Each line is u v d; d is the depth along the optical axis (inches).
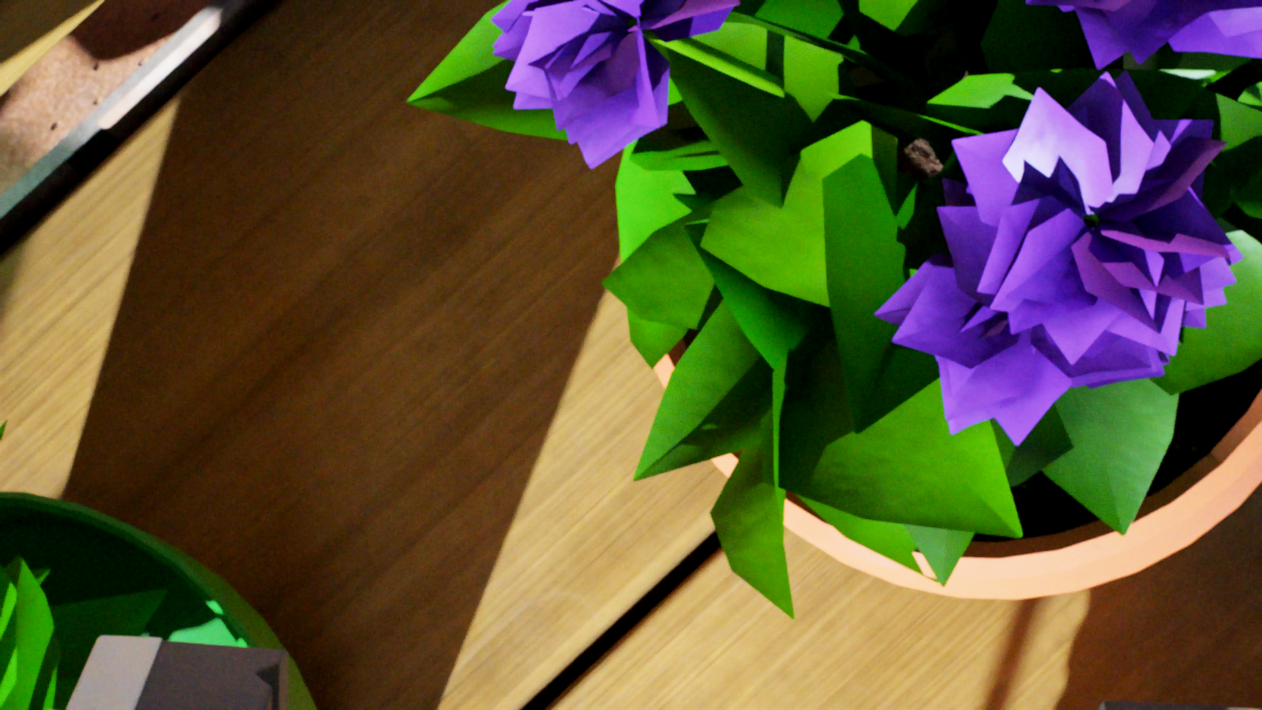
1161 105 20.42
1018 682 26.95
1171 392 21.39
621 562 27.69
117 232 28.97
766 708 27.26
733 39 21.15
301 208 28.72
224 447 28.45
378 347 28.38
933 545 21.65
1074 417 21.71
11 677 21.55
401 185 28.60
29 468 28.72
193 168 28.95
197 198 28.90
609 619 27.69
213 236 28.81
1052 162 19.25
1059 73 20.36
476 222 28.43
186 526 28.38
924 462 20.43
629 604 27.72
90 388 28.75
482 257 28.36
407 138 28.67
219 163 28.92
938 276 20.00
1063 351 19.19
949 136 21.10
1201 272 19.30
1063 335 19.20
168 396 28.62
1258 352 21.44
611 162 28.32
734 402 21.46
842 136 21.02
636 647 27.54
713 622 27.46
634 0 19.36
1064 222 19.18
